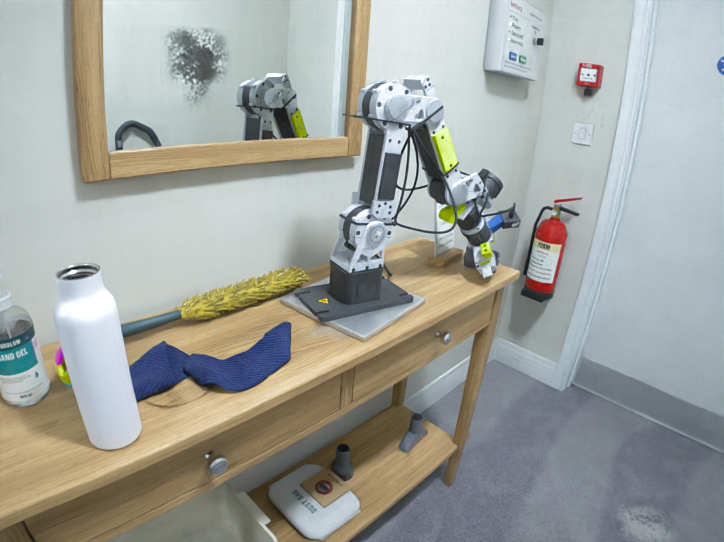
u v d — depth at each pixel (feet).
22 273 1.991
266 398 1.942
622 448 5.111
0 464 1.349
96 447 1.534
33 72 1.738
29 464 1.383
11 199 1.852
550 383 6.411
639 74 4.557
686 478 4.523
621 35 4.611
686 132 4.557
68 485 1.338
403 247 4.014
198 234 2.703
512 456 5.030
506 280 3.483
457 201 2.869
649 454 4.975
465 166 4.685
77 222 2.138
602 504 4.276
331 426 4.434
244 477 3.723
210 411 1.822
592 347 6.093
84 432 1.596
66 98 1.896
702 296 4.820
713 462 4.730
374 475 3.913
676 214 4.878
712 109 4.261
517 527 4.054
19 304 2.018
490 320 3.717
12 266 1.943
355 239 2.587
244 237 2.964
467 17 3.911
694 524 3.870
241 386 1.978
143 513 1.706
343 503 3.467
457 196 2.852
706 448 4.990
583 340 6.082
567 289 5.968
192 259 2.727
